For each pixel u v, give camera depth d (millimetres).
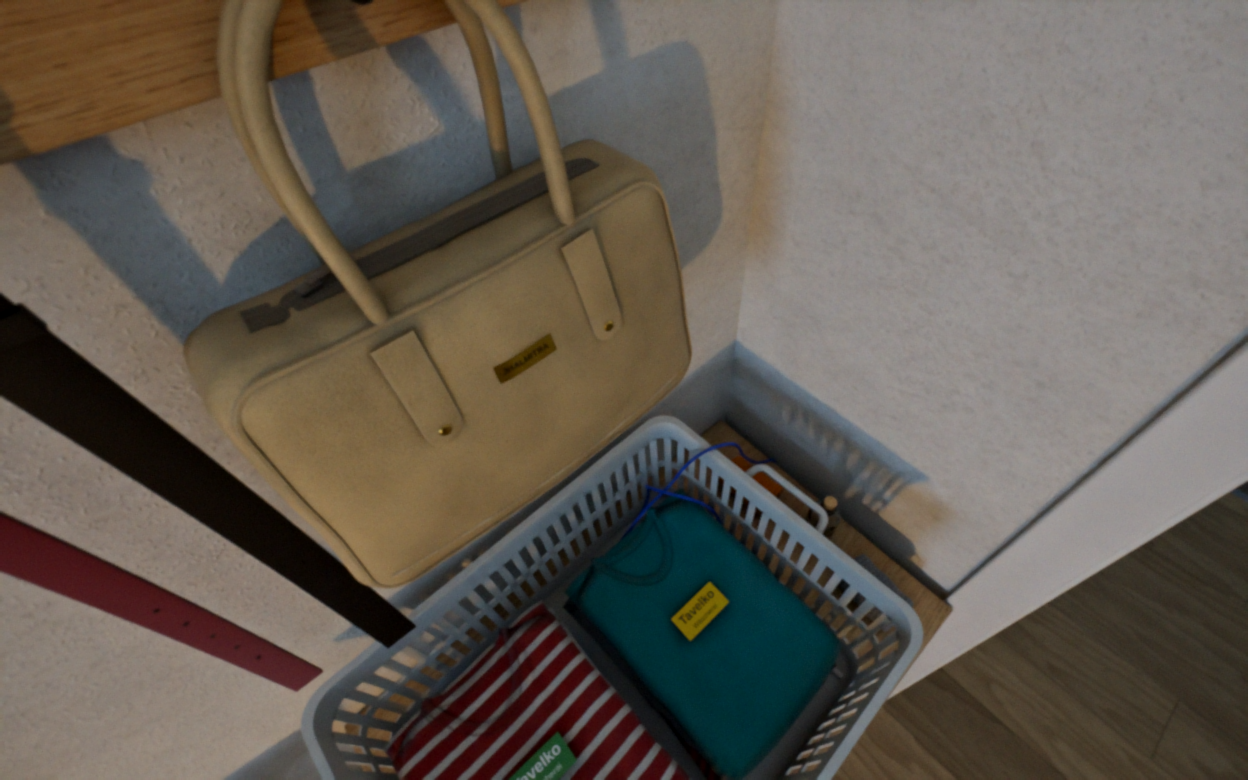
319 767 467
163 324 285
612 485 758
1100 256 374
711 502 713
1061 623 1568
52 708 368
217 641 366
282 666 419
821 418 710
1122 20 305
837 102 458
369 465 293
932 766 1372
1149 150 326
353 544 325
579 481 630
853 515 776
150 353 288
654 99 420
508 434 339
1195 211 325
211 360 250
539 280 307
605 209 324
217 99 249
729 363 790
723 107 476
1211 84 292
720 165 519
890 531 730
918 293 499
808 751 557
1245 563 1654
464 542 383
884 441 642
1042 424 476
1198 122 304
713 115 474
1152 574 1644
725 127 493
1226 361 344
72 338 262
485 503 362
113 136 233
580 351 346
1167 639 1532
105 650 370
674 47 404
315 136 283
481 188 345
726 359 775
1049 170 370
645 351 397
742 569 635
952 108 394
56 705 369
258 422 250
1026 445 500
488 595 696
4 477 276
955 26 366
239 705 494
